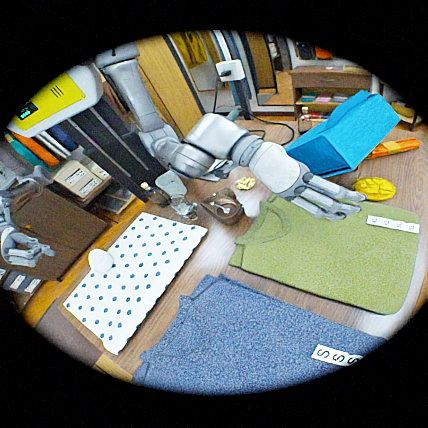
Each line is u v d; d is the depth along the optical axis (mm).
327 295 296
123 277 438
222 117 306
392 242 320
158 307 373
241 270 379
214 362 248
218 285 319
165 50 1150
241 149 302
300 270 335
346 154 301
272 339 249
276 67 1627
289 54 1451
